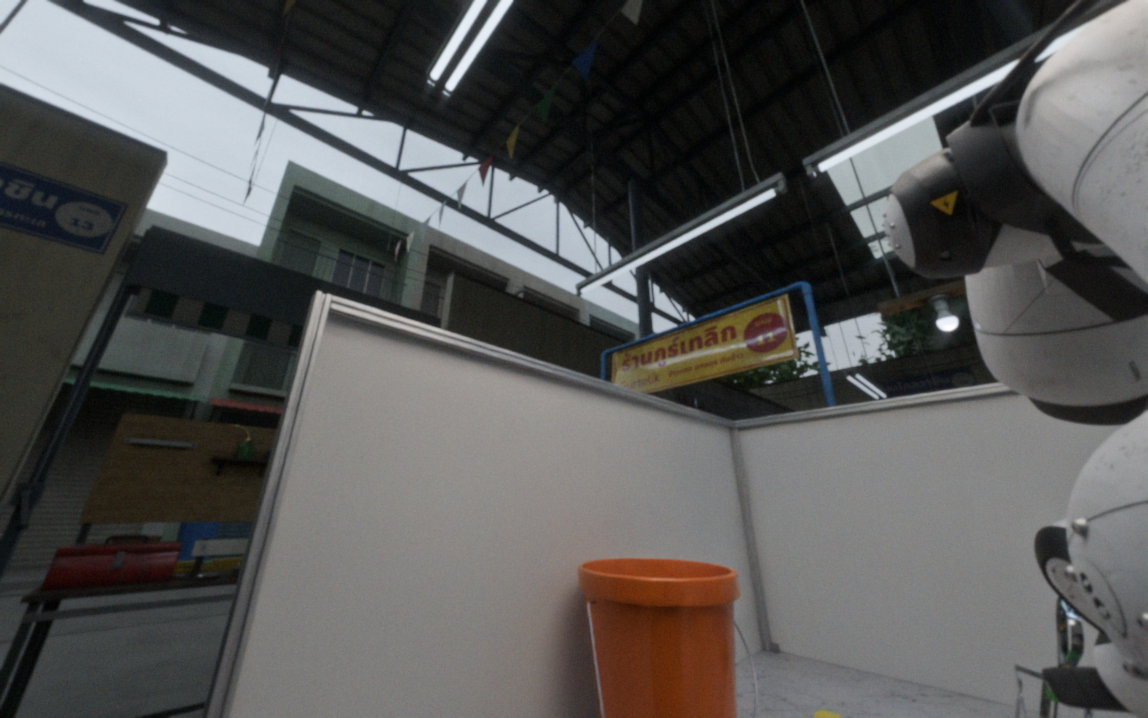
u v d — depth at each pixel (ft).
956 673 2.898
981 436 3.107
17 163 7.049
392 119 12.891
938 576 3.084
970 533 3.021
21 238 6.844
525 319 14.223
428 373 2.179
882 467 3.492
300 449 1.688
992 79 4.034
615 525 2.849
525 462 2.461
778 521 3.967
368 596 1.713
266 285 9.058
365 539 1.763
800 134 14.813
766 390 23.808
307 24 10.522
